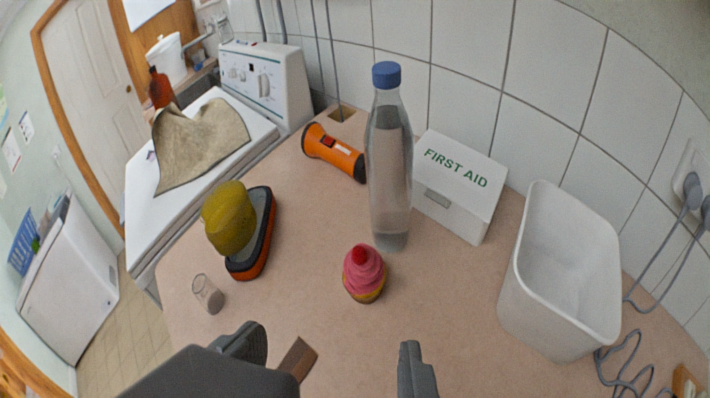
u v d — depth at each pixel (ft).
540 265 1.123
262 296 1.204
